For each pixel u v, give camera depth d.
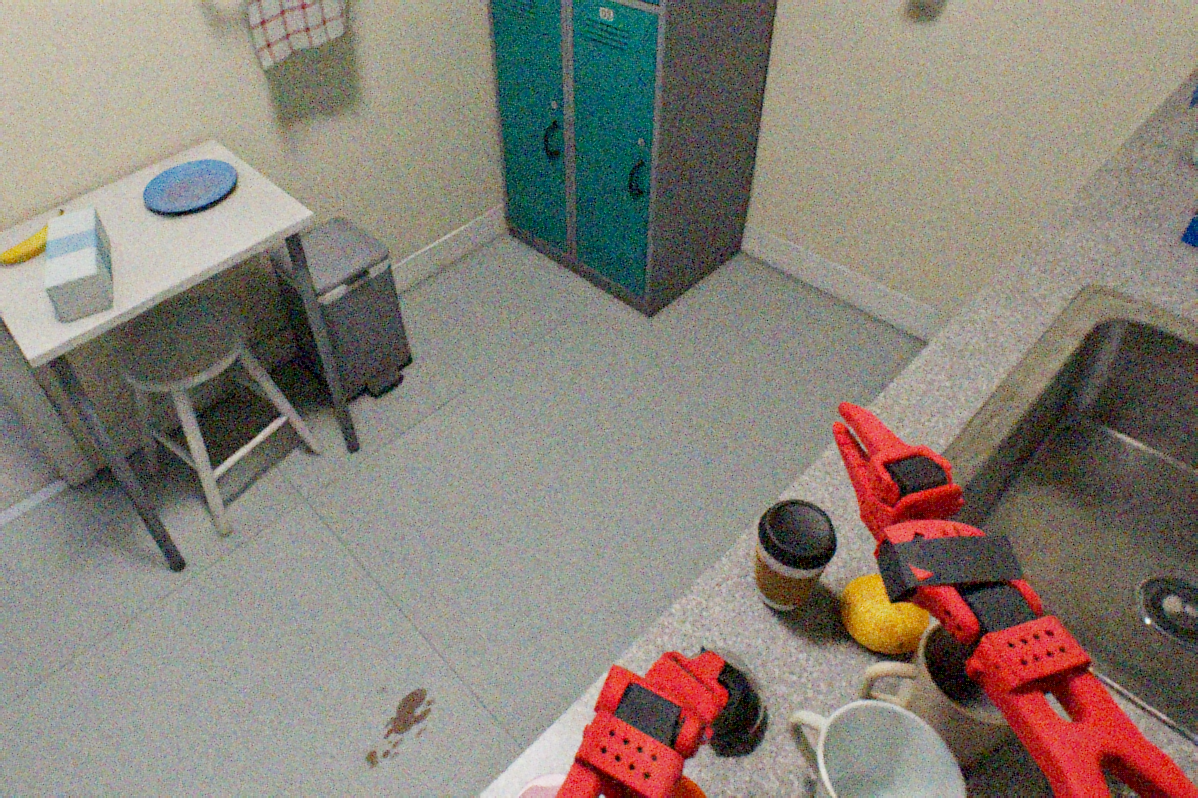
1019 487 1.018
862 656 0.714
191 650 1.734
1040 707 0.432
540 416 2.150
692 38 1.913
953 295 2.100
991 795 0.623
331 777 1.514
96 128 1.747
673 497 1.919
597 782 0.427
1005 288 1.055
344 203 2.293
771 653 0.725
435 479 2.025
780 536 0.699
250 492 2.045
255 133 2.009
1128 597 0.897
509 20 2.227
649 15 1.842
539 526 1.894
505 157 2.559
